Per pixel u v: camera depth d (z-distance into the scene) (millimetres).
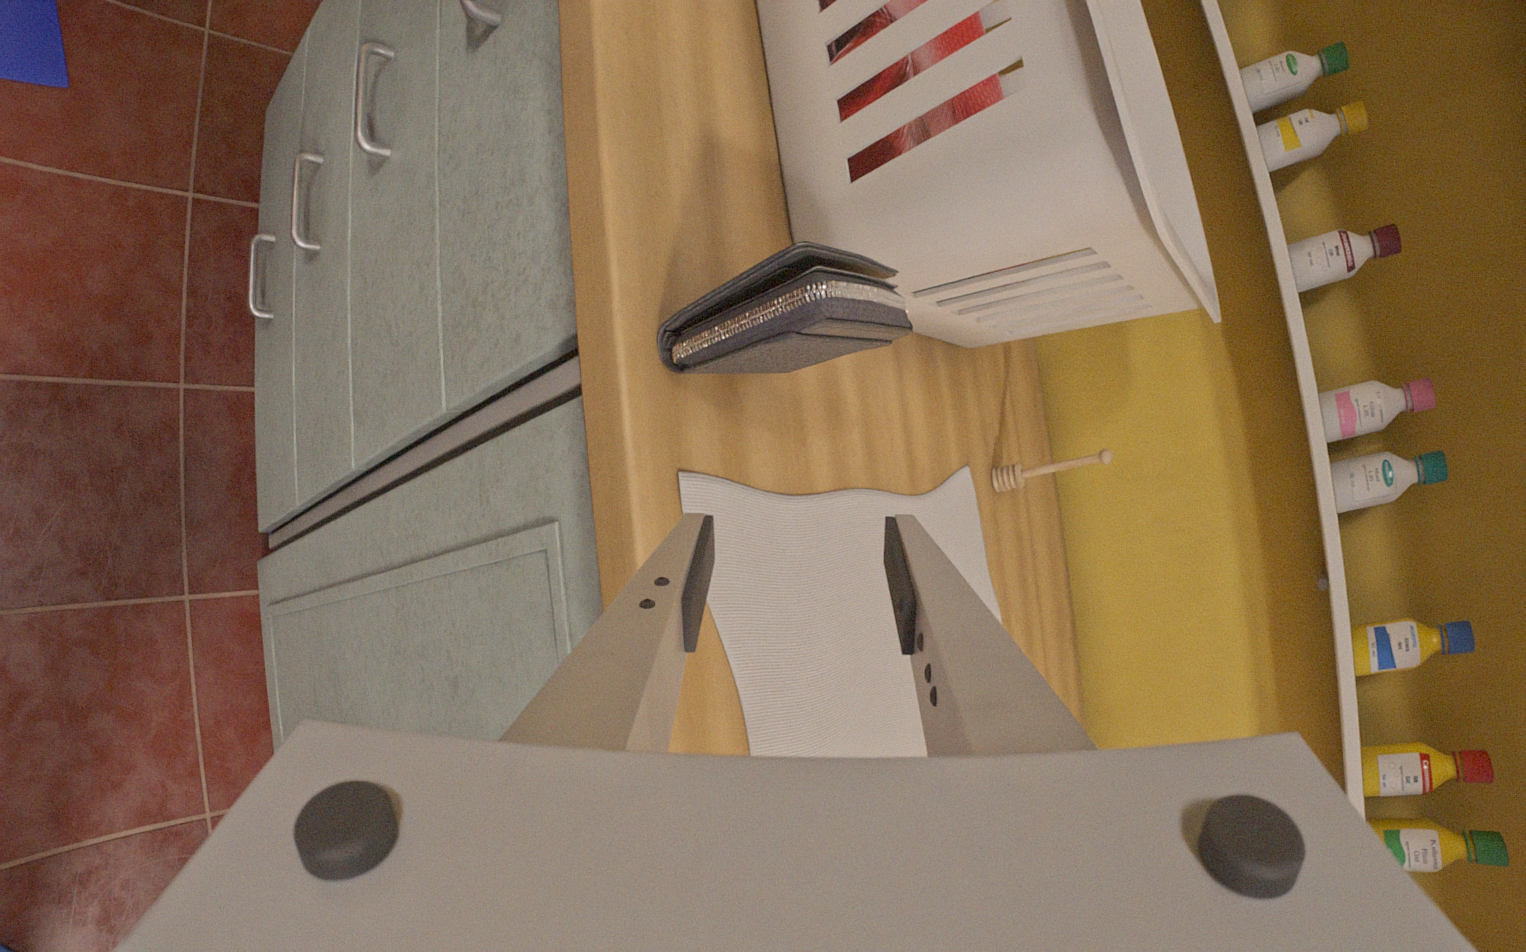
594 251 361
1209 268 564
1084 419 795
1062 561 790
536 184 433
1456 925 536
